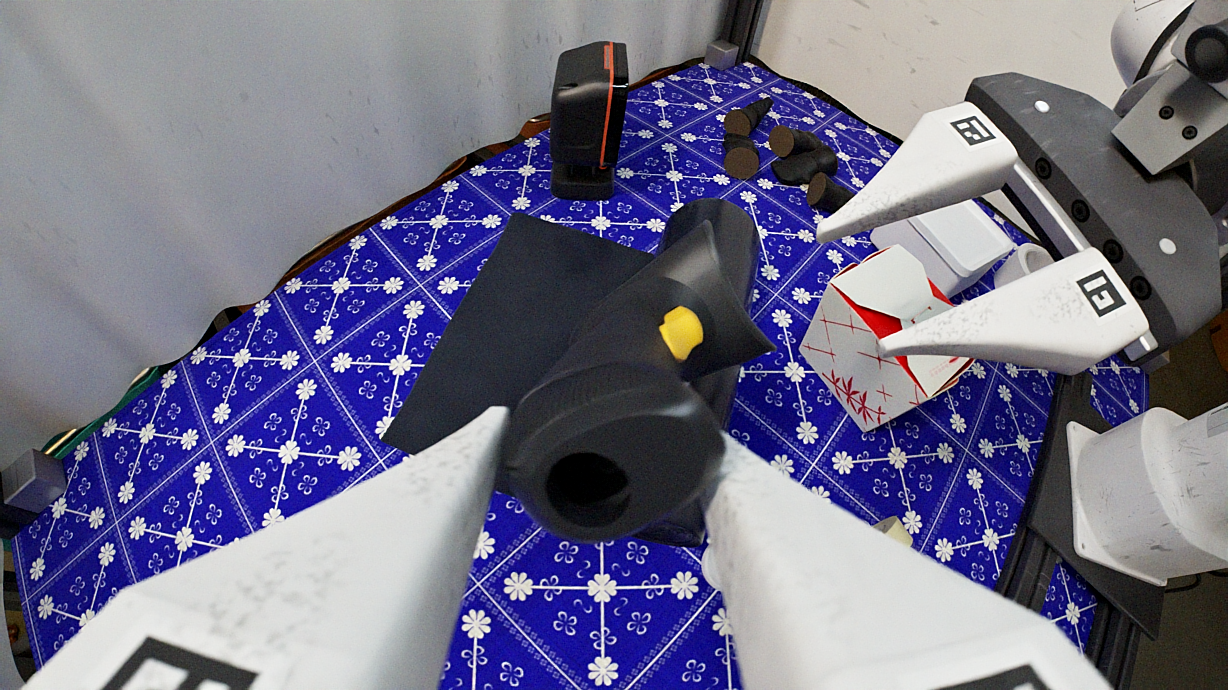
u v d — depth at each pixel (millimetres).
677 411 64
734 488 68
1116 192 106
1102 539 256
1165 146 94
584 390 72
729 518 64
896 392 297
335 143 365
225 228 317
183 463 293
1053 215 123
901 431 357
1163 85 91
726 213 354
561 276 417
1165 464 222
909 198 140
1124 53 135
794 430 353
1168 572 227
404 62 361
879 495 326
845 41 590
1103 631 246
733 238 343
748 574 53
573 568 289
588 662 257
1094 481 271
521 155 512
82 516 253
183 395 324
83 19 158
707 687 251
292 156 346
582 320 199
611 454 66
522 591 278
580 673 252
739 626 54
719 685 251
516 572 285
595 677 252
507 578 282
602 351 107
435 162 470
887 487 330
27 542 230
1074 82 386
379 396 344
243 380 339
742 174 507
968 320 118
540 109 555
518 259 424
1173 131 91
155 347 318
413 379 355
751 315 411
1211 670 757
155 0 188
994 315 115
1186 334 86
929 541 305
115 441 292
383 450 321
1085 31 345
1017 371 399
